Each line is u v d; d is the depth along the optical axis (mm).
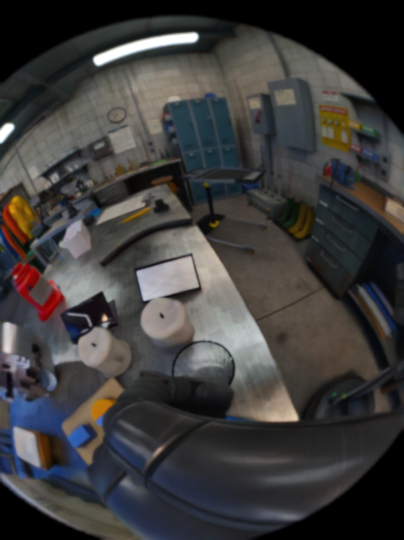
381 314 544
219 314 302
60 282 522
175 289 342
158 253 470
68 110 1180
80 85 881
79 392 247
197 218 2322
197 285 338
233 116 1819
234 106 1627
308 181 1349
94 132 1662
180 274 341
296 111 726
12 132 860
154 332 226
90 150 1816
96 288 440
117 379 259
